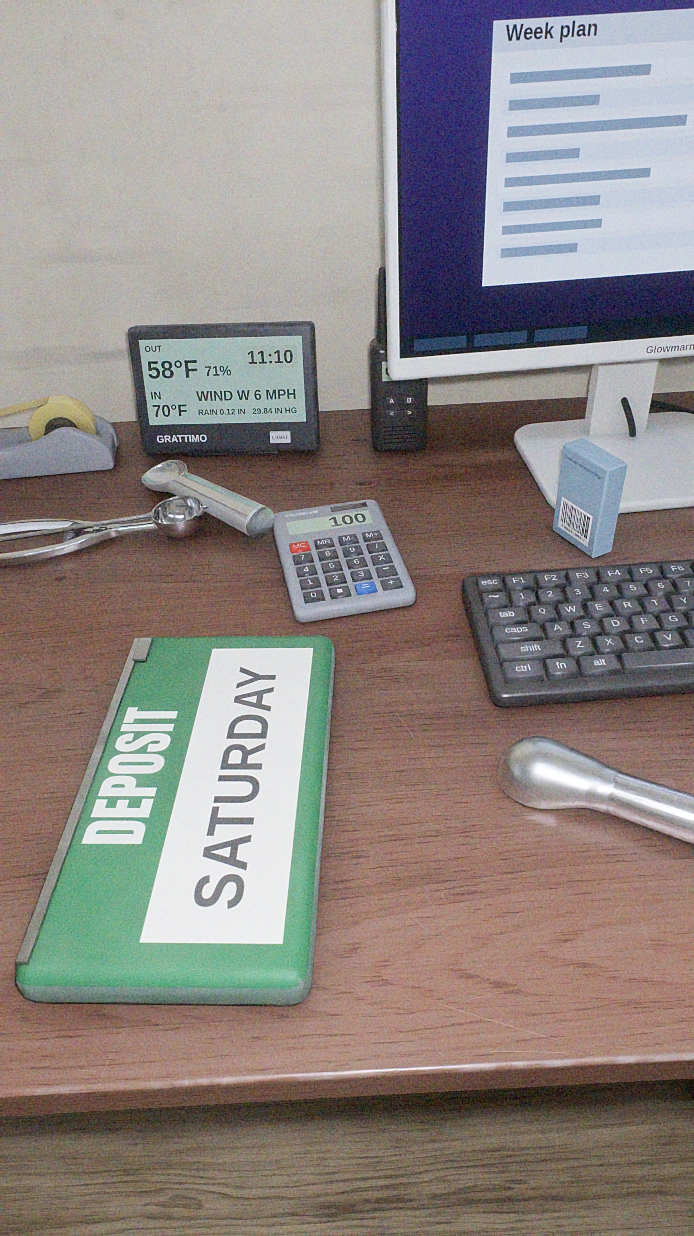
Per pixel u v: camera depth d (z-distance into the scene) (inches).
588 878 18.51
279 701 21.76
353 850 19.34
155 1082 15.52
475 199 25.60
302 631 25.74
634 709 22.53
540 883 18.46
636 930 17.49
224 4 29.58
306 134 32.14
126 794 19.52
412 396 33.12
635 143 25.19
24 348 36.90
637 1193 38.85
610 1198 38.74
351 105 31.60
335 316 36.49
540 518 30.28
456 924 17.76
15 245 34.26
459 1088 15.94
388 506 31.38
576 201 25.93
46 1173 40.50
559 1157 40.12
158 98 31.25
